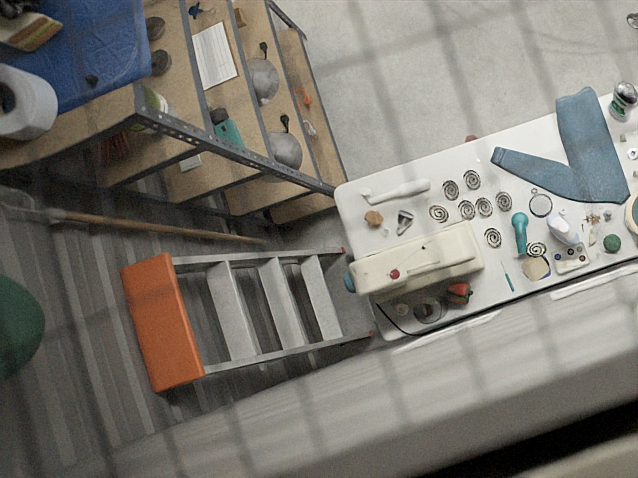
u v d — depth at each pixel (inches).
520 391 13.58
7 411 42.74
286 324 85.64
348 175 111.49
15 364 37.40
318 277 98.26
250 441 23.06
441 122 111.98
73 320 52.51
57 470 45.45
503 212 14.14
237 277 89.33
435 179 82.07
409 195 81.96
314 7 113.19
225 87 75.60
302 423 23.31
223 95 75.55
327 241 110.86
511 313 54.91
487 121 111.98
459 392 17.18
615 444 13.84
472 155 82.23
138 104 47.80
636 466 13.49
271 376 89.17
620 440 14.00
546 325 29.23
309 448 17.05
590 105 81.39
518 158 81.43
